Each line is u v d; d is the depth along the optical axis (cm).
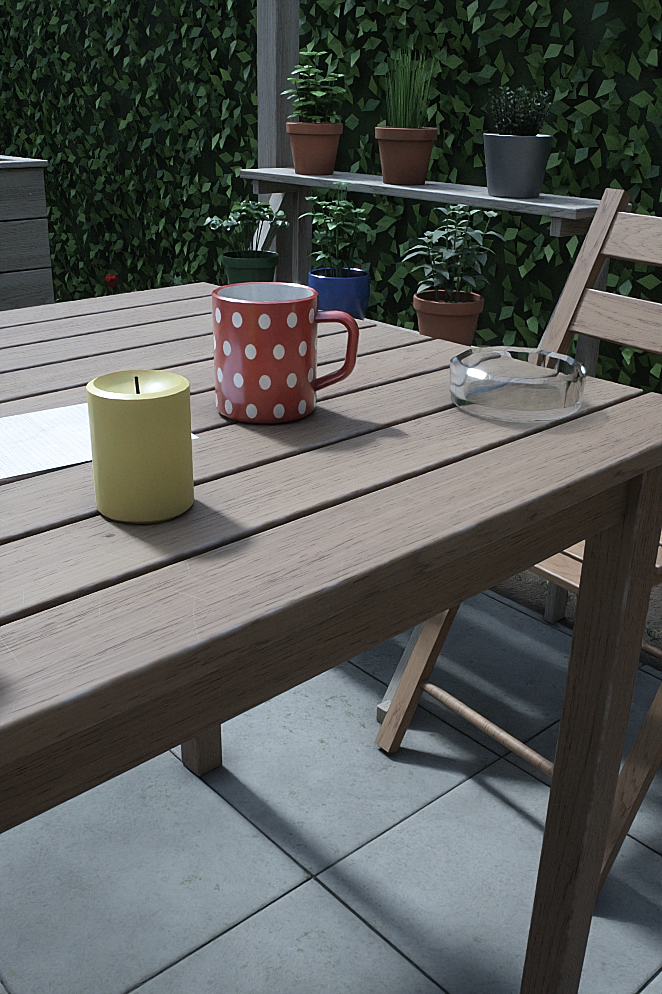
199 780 147.0
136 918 121.9
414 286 273.3
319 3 267.6
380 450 69.3
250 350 71.4
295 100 201.6
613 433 73.8
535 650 183.5
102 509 57.1
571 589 113.0
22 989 111.4
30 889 125.8
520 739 157.9
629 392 84.2
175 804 141.9
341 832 137.5
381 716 160.7
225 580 50.5
